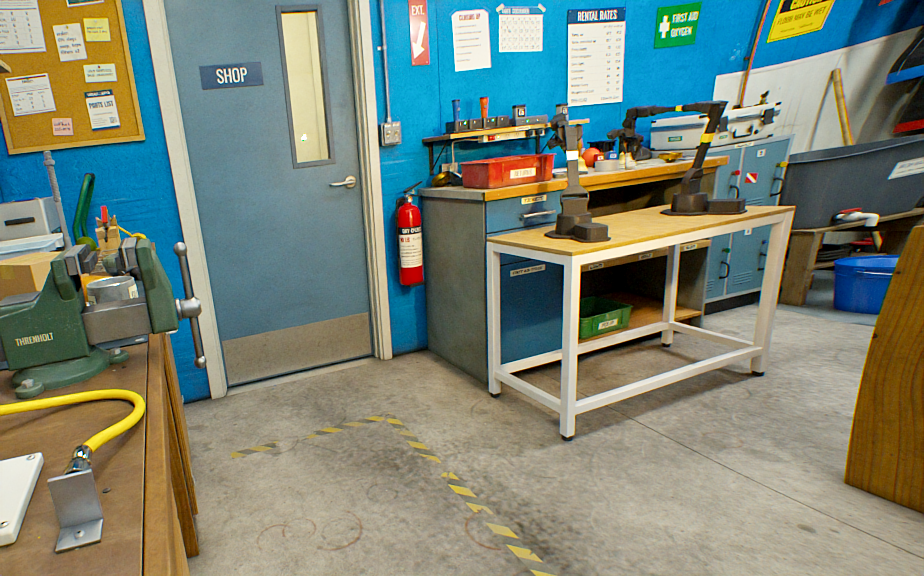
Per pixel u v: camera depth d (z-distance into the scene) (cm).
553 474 186.1
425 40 267.4
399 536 165.4
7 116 223.1
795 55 336.5
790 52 334.9
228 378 287.8
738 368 244.2
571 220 205.7
